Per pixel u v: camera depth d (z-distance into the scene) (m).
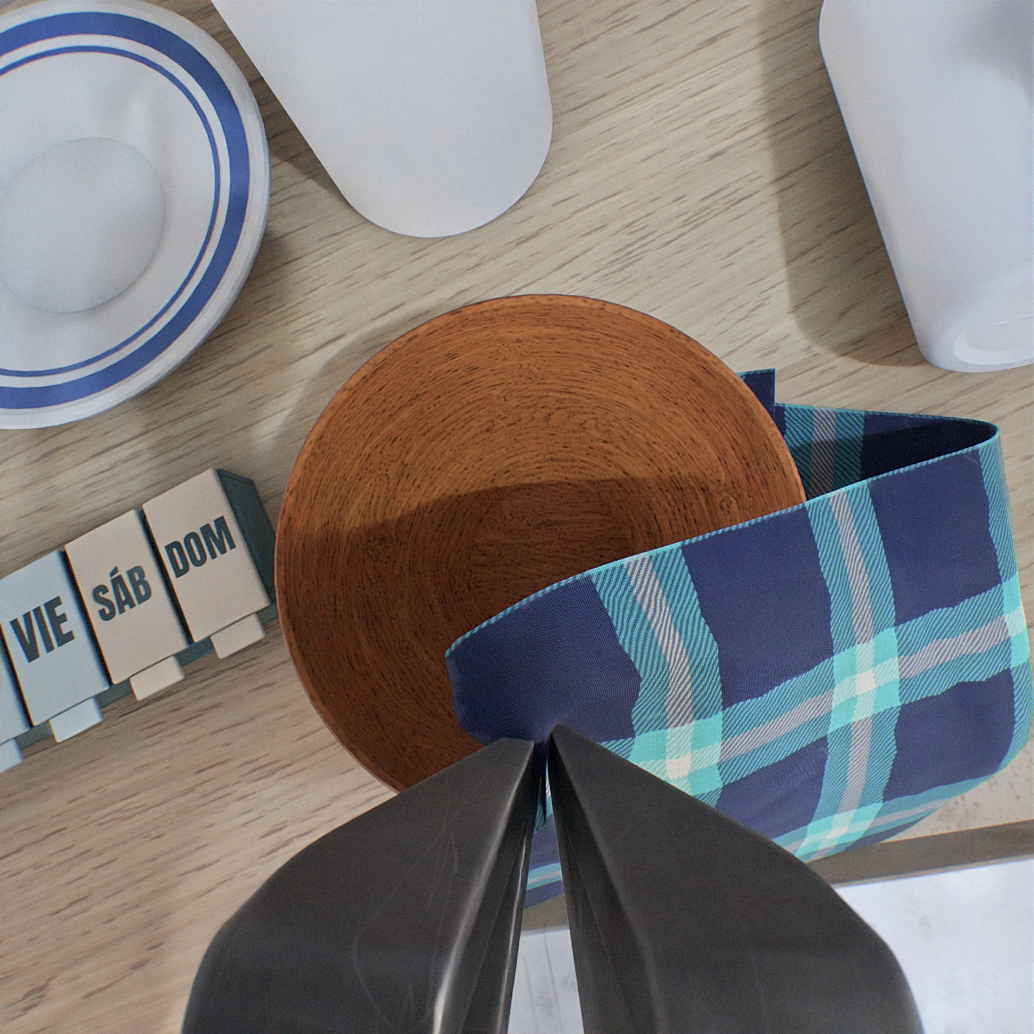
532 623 0.139
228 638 0.221
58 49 0.272
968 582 0.196
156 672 0.222
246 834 0.234
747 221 0.246
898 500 0.189
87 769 0.245
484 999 0.098
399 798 0.098
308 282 0.264
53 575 0.231
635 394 0.213
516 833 0.106
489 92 0.203
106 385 0.244
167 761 0.242
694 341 0.187
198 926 0.232
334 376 0.256
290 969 0.064
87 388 0.245
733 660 0.160
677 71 0.258
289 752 0.237
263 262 0.267
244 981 0.063
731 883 0.076
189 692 0.244
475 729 0.129
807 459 0.230
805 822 0.203
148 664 0.223
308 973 0.064
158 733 0.244
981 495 0.197
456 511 0.231
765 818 0.189
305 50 0.174
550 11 0.269
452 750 0.199
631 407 0.216
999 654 0.201
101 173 0.275
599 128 0.259
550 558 0.228
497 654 0.134
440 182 0.227
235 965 0.064
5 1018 0.235
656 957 0.064
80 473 0.263
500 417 0.226
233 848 0.234
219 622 0.222
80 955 0.235
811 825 0.206
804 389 0.235
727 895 0.074
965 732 0.204
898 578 0.187
